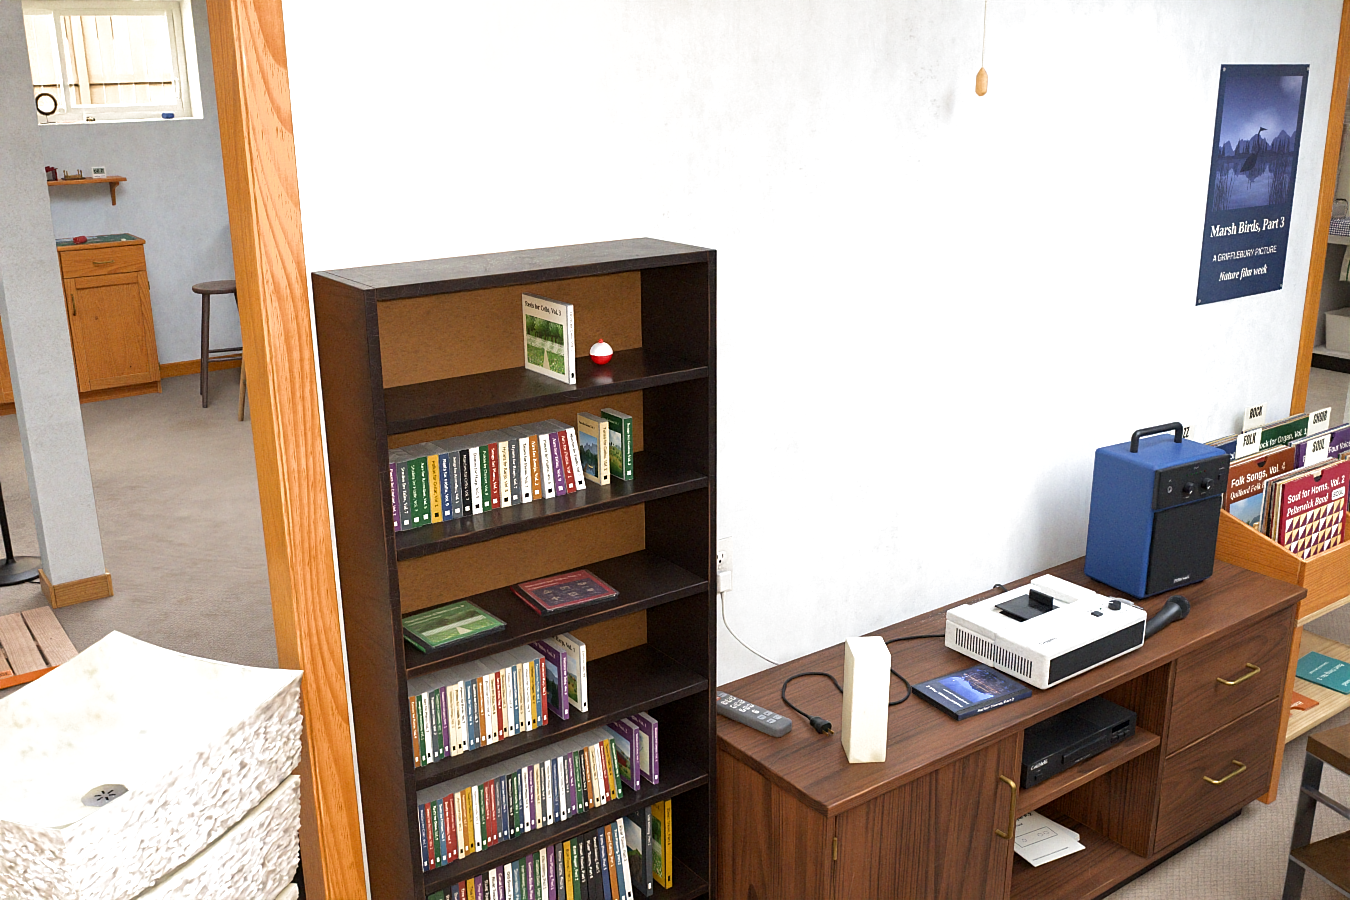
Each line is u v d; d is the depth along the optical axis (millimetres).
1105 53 2818
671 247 2060
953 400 2789
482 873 2102
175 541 5074
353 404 1809
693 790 2360
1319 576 3034
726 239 2316
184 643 4167
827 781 2185
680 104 2188
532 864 2161
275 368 1865
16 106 4018
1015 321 2850
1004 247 2770
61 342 4264
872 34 2405
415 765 1974
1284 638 2973
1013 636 2517
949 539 2894
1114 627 2563
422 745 1969
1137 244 3052
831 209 2448
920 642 2707
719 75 2221
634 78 2122
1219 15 3034
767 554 2565
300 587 1970
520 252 2023
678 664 2310
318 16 1793
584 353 2164
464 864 2049
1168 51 2949
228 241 7837
